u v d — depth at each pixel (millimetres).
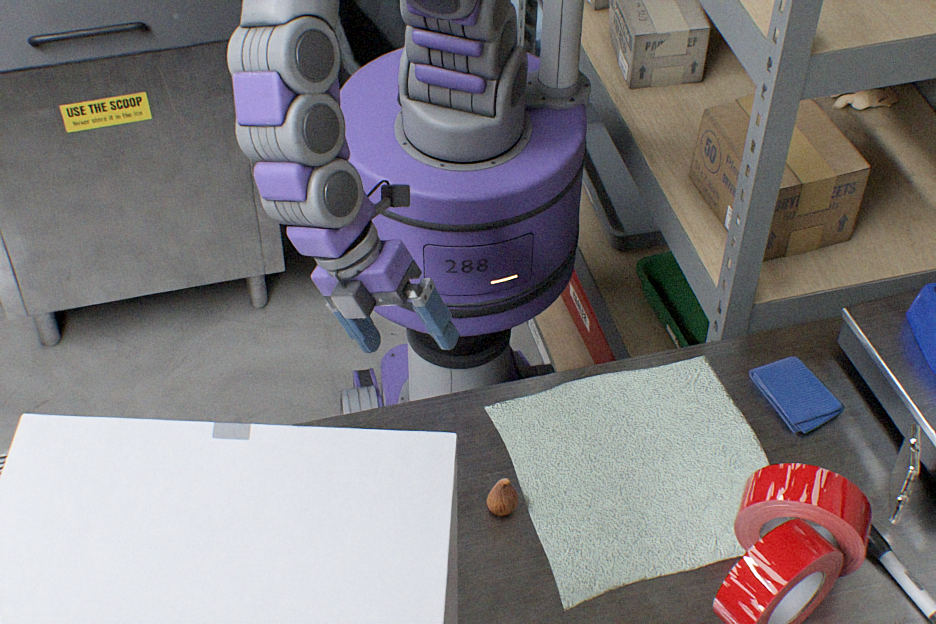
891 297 1626
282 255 2795
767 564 1307
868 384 1607
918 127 2002
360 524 1054
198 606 1004
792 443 1568
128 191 2577
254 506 1066
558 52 1776
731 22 1568
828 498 1354
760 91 1520
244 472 1089
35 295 2701
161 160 2546
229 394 2790
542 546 1469
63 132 2447
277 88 1262
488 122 1700
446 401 1610
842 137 1782
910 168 1938
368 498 1071
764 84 1504
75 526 1052
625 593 1429
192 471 1089
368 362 2851
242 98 1295
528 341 2894
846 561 1392
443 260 1774
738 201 1638
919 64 1520
